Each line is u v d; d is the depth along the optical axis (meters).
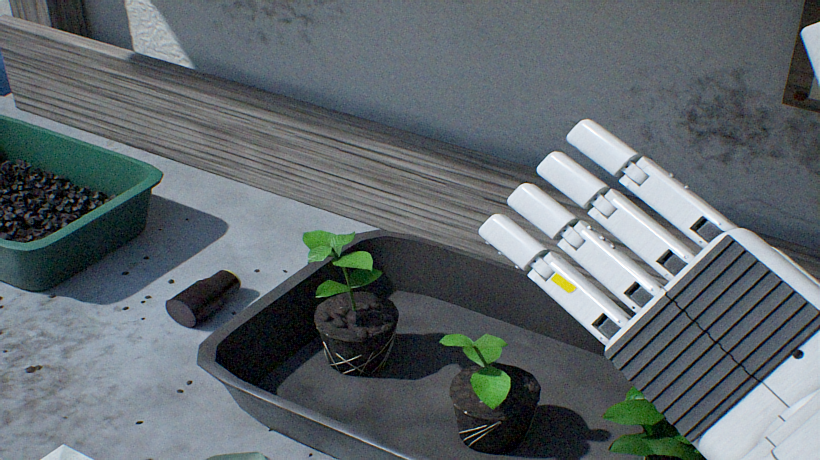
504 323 0.893
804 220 0.849
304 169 1.002
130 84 1.053
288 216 1.013
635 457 0.784
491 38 0.896
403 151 0.932
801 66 0.773
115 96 1.073
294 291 0.859
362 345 0.824
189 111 1.033
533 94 0.906
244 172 1.043
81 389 0.847
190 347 0.881
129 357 0.873
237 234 0.993
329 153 0.975
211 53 1.059
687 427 0.490
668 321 0.507
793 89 0.785
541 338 0.879
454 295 0.907
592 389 0.836
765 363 0.476
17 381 0.854
